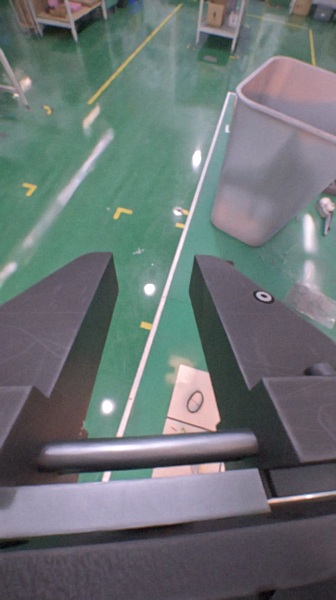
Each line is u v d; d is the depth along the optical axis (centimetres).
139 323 123.4
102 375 110.7
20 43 264.8
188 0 388.1
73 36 283.0
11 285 127.7
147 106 219.1
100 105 214.2
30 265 134.0
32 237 142.8
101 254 8.4
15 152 176.7
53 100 212.9
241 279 7.4
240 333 5.0
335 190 60.3
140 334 120.9
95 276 6.9
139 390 37.4
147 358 39.7
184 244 51.0
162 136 198.9
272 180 34.2
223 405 5.2
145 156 185.1
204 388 38.0
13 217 148.6
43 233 144.7
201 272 7.7
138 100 222.9
